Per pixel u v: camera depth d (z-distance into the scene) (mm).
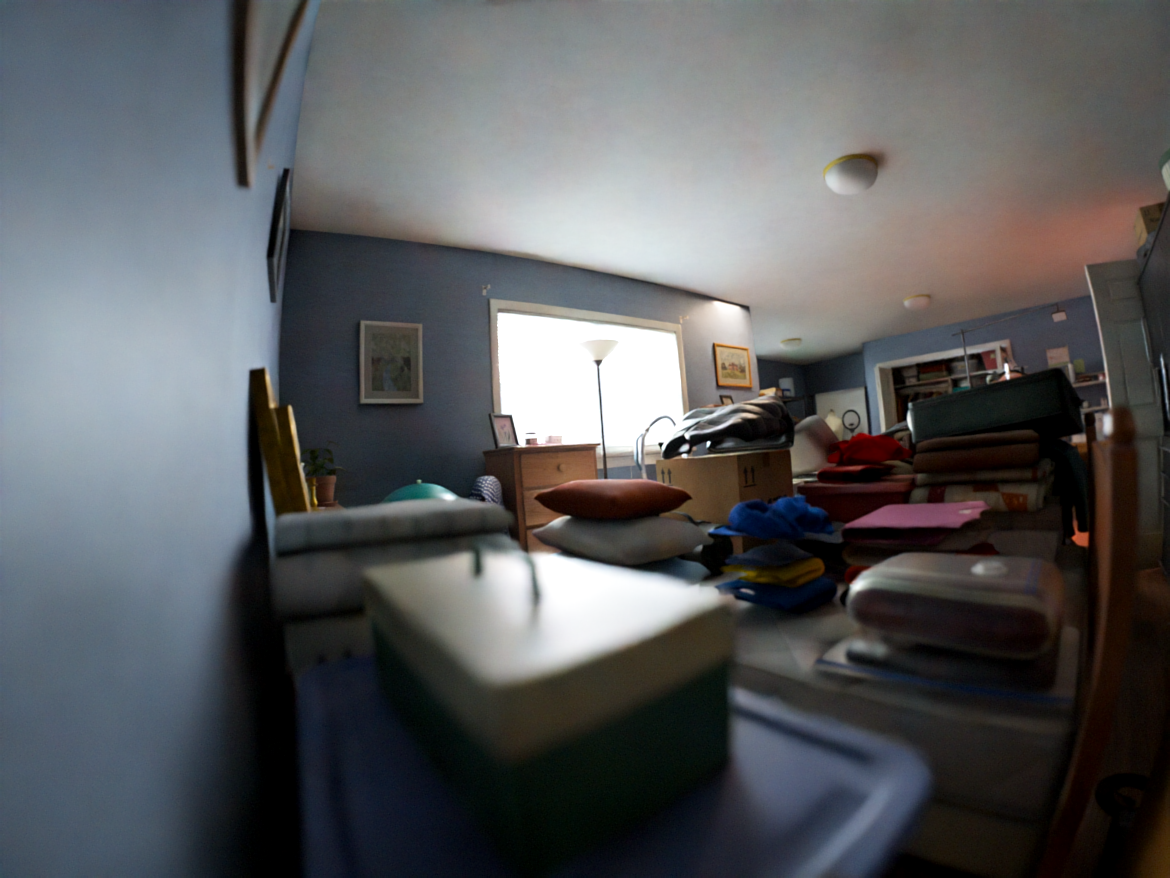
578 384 3263
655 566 1532
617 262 3290
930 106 1493
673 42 1309
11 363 79
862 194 2315
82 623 112
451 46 1244
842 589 1375
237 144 388
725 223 2736
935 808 584
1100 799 607
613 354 3462
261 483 1031
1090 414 1212
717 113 1702
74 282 117
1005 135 1560
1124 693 946
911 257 3192
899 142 1788
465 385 2772
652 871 217
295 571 576
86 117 94
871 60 1299
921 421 1639
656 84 1528
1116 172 1546
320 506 1978
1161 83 837
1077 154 1524
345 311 2383
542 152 1932
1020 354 4517
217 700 296
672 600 343
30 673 70
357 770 323
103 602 135
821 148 1913
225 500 502
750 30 1234
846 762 298
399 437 2515
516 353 3006
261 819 307
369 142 1667
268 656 713
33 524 89
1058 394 1161
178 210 247
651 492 1613
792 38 1251
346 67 1229
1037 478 1116
